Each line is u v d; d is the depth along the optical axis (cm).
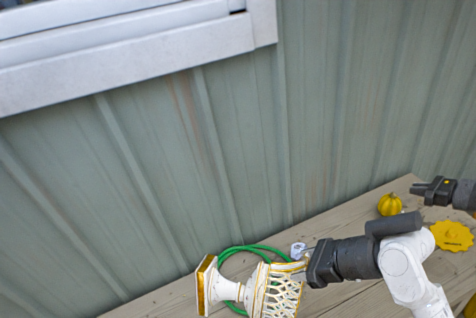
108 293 110.5
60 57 61.2
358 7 87.5
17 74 59.3
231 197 107.4
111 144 78.9
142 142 82.4
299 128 104.6
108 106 71.7
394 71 107.8
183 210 102.8
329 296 112.9
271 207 123.1
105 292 109.5
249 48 76.7
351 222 132.7
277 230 134.4
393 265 54.0
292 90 94.1
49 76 61.8
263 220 125.8
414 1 93.0
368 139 124.5
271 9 74.2
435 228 128.9
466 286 114.1
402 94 118.0
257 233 129.0
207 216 109.8
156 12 65.9
